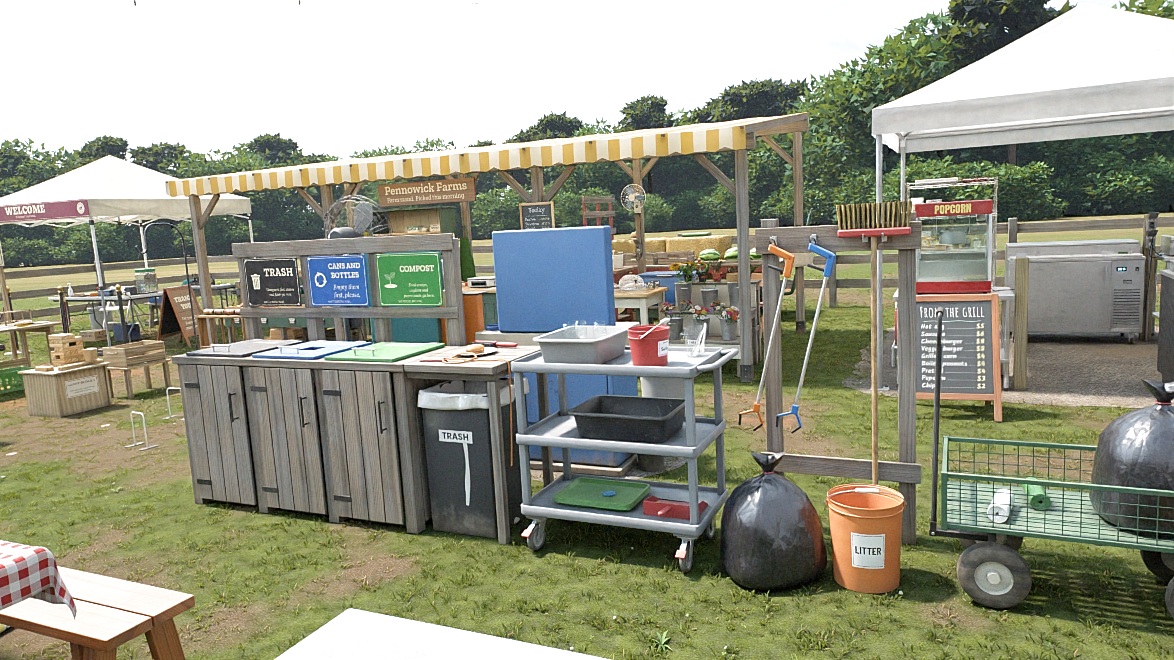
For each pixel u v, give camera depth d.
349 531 4.203
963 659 2.753
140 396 8.154
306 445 4.316
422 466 4.140
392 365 3.989
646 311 7.761
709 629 3.025
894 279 11.570
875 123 6.357
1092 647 2.793
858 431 5.497
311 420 4.273
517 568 3.640
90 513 4.734
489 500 3.968
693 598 3.270
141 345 8.149
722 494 3.802
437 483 4.088
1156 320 9.293
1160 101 5.590
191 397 4.635
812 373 7.439
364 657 1.584
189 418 4.699
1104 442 3.031
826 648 2.843
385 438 4.079
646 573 3.517
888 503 3.387
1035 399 6.083
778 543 3.252
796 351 8.589
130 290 12.257
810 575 3.298
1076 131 8.507
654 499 3.795
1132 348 7.777
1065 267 8.018
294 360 4.267
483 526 4.009
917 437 5.271
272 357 4.363
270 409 4.387
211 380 4.545
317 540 4.108
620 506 3.695
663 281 9.763
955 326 5.696
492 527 3.987
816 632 2.966
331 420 4.214
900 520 3.231
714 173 7.091
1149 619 2.956
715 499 3.811
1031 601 3.118
